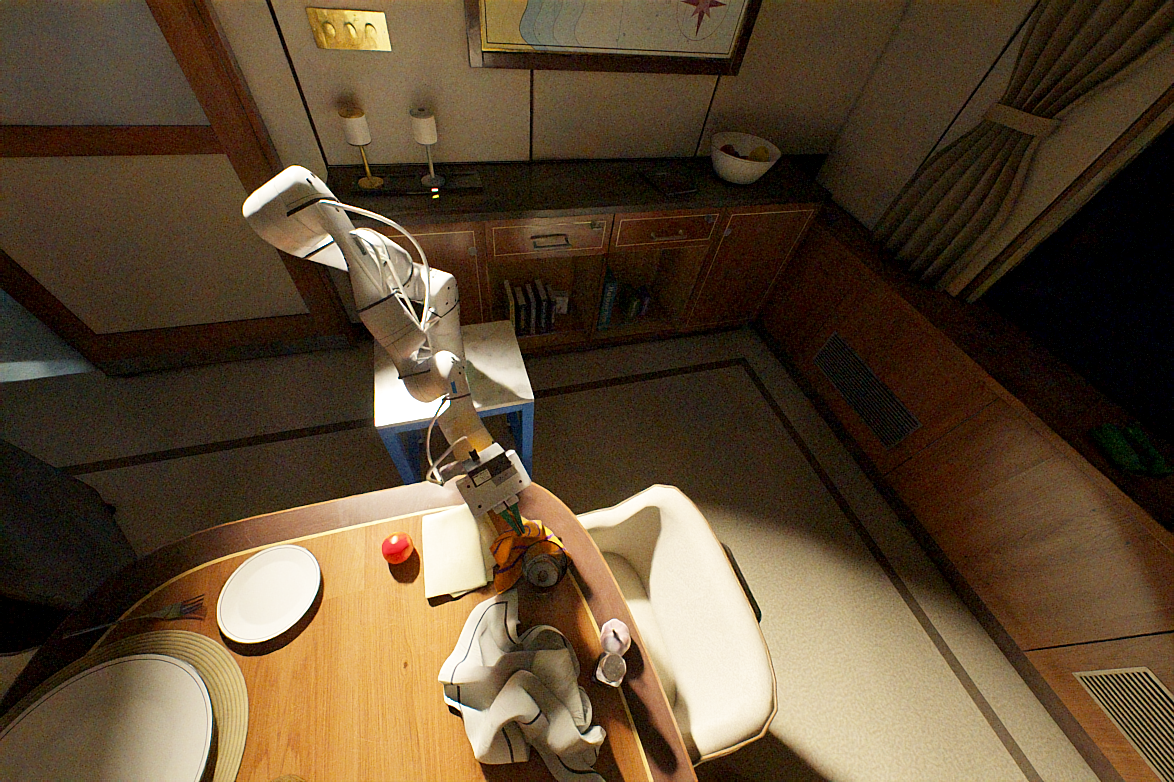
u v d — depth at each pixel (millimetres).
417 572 791
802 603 1548
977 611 1566
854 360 1856
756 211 1749
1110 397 1363
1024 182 1380
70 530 1138
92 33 1090
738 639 727
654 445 1917
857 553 1690
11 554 886
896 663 1454
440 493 892
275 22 1194
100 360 1781
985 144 1436
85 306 1602
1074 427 1263
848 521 1774
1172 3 1032
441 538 814
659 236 1711
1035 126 1291
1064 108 1230
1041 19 1244
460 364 732
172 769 589
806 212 1830
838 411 1983
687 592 870
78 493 1332
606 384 2117
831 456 1976
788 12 1524
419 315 1686
